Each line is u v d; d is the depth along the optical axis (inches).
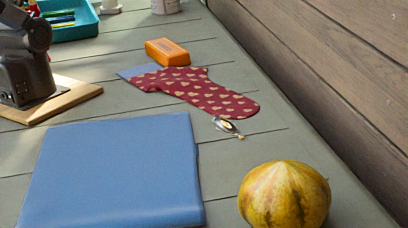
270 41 46.69
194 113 36.06
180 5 57.08
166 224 25.92
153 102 37.98
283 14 41.92
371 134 31.89
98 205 28.01
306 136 32.44
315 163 29.83
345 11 31.51
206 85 39.20
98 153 32.44
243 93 38.09
